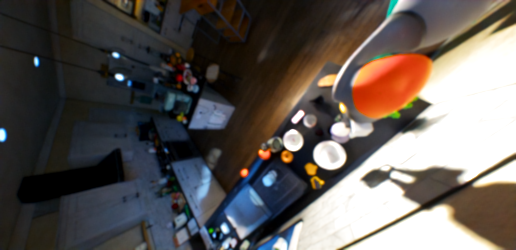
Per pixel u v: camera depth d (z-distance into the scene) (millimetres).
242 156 2392
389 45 234
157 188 2402
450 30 180
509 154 199
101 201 1575
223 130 2716
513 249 138
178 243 1854
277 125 1942
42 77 1848
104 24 2220
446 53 784
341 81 270
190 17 3081
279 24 1879
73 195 1457
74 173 1664
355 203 470
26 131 1441
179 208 2151
